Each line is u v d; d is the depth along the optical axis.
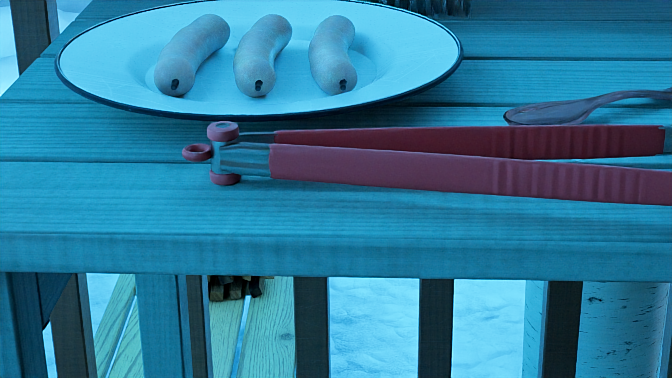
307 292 1.163
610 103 0.700
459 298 2.118
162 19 0.810
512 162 0.556
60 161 0.632
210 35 0.754
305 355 1.193
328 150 0.573
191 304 1.176
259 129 0.666
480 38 0.825
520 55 0.788
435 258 0.539
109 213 0.564
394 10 0.814
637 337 1.633
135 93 0.673
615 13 0.881
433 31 0.769
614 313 1.608
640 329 1.629
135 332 1.714
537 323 1.678
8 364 0.597
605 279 0.539
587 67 0.762
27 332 0.604
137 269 0.550
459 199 0.575
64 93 0.727
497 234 0.539
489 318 2.051
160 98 0.667
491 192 0.564
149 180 0.601
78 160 0.631
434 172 0.565
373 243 0.538
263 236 0.541
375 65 0.751
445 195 0.579
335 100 0.657
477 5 0.906
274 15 0.770
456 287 2.155
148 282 1.012
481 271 0.541
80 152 0.637
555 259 0.536
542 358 1.183
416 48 0.746
